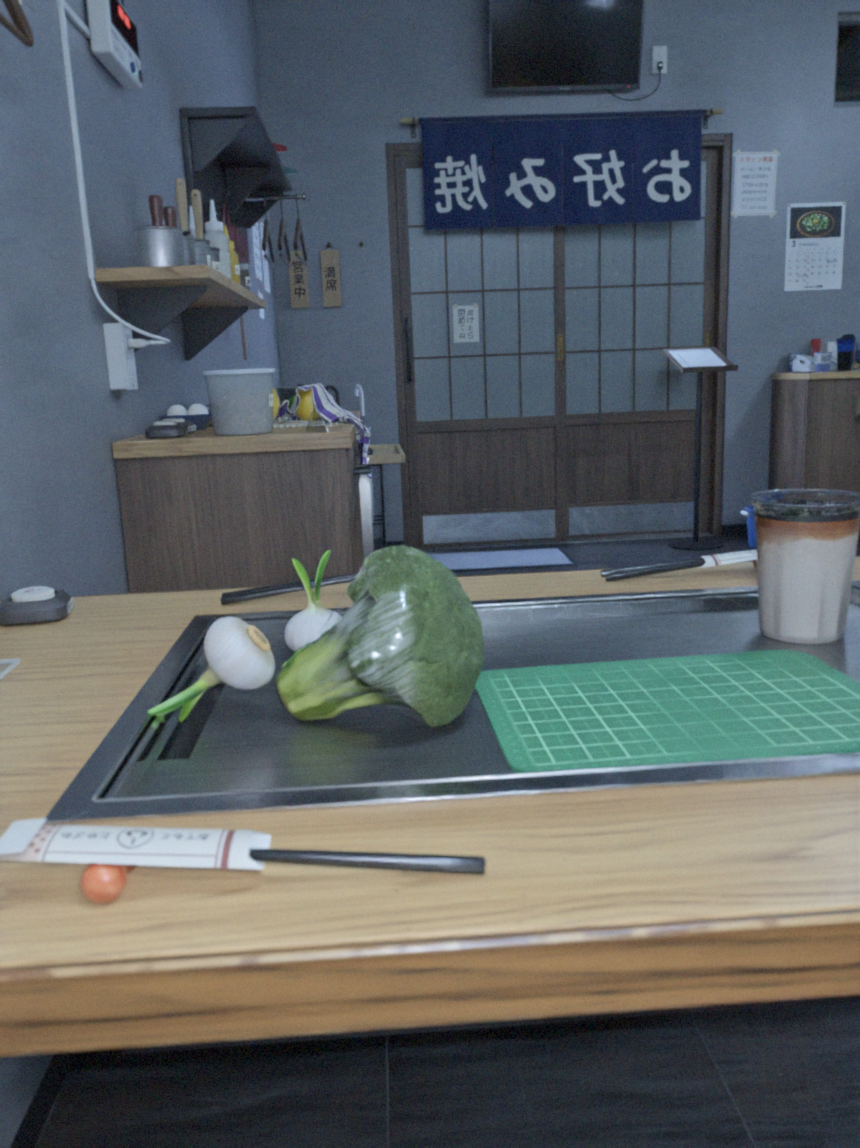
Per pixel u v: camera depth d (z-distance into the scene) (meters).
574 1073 1.299
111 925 0.442
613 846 0.495
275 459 1.743
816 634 0.866
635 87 4.565
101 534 1.630
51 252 1.449
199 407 1.973
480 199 4.627
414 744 0.677
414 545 5.099
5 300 1.258
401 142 4.625
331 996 0.419
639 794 0.553
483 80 4.585
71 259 1.544
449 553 4.920
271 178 3.347
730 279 4.854
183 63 2.604
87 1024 0.415
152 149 2.172
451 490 5.058
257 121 2.588
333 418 1.978
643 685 0.771
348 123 4.593
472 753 0.657
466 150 4.576
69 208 1.547
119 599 1.102
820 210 4.803
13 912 0.456
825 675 0.777
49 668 0.846
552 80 4.528
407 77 4.563
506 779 0.573
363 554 2.699
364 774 0.630
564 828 0.516
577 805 0.543
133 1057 1.365
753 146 4.719
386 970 0.418
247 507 1.759
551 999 0.425
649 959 0.424
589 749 0.649
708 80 4.641
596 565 4.527
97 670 0.834
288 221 4.675
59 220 1.494
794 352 4.953
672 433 5.104
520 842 0.503
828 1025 1.371
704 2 4.564
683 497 5.184
